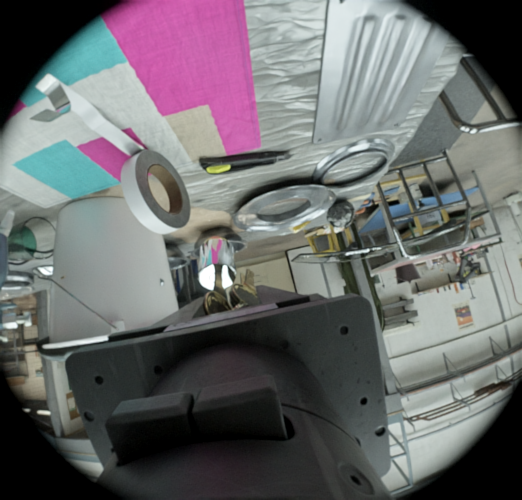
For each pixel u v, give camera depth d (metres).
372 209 3.571
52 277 0.422
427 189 3.199
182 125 0.336
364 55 0.267
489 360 4.475
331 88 0.321
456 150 2.243
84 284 0.394
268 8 0.209
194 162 0.423
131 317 0.404
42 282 0.894
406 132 0.460
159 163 0.371
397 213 3.197
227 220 0.714
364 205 2.047
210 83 0.281
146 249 0.475
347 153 0.483
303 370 0.071
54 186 0.385
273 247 4.538
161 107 0.298
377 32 0.244
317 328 0.079
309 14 0.221
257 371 0.058
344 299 0.080
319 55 0.272
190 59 0.245
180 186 0.413
